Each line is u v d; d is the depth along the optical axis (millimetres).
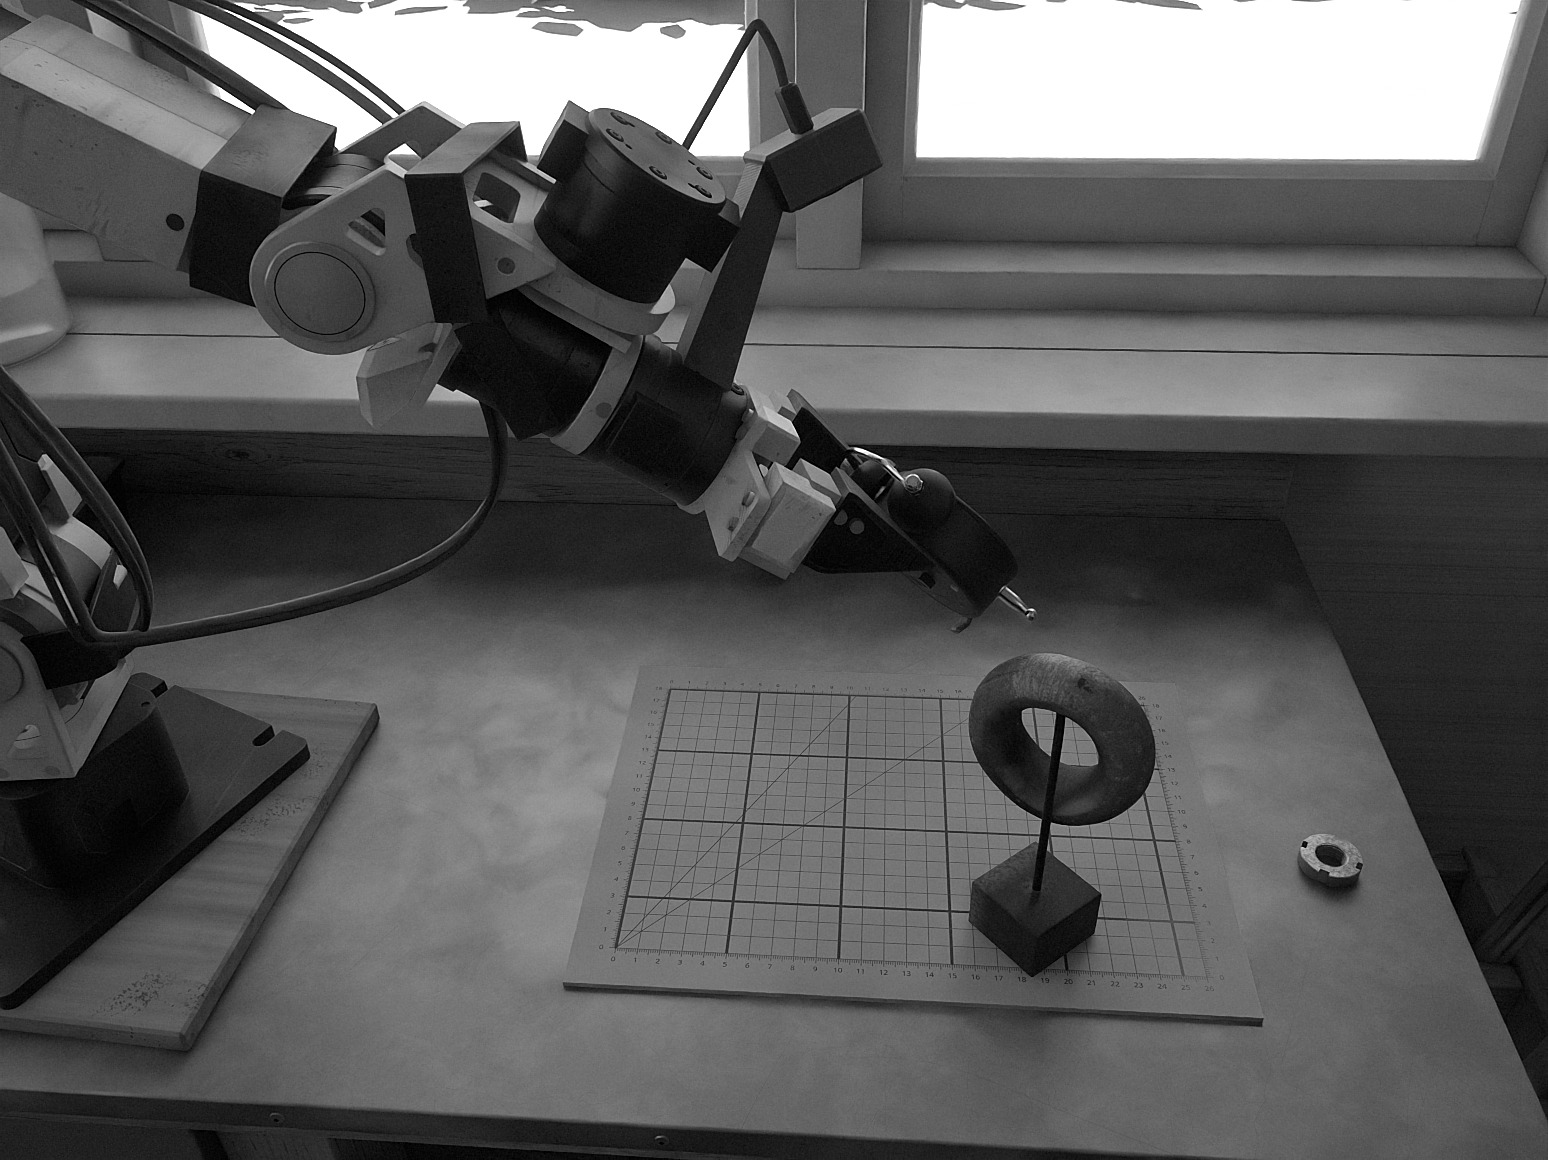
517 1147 547
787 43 868
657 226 464
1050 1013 567
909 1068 547
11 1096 550
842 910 611
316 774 677
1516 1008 863
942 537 550
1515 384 804
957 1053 552
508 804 675
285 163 461
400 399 500
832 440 592
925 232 936
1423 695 998
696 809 666
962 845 643
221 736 689
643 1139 533
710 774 686
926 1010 570
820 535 504
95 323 917
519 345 488
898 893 619
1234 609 797
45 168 435
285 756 675
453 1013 573
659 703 732
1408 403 787
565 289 468
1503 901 904
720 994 578
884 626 790
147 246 451
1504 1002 863
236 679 761
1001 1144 519
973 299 905
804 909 612
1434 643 969
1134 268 892
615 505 906
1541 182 878
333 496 924
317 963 596
